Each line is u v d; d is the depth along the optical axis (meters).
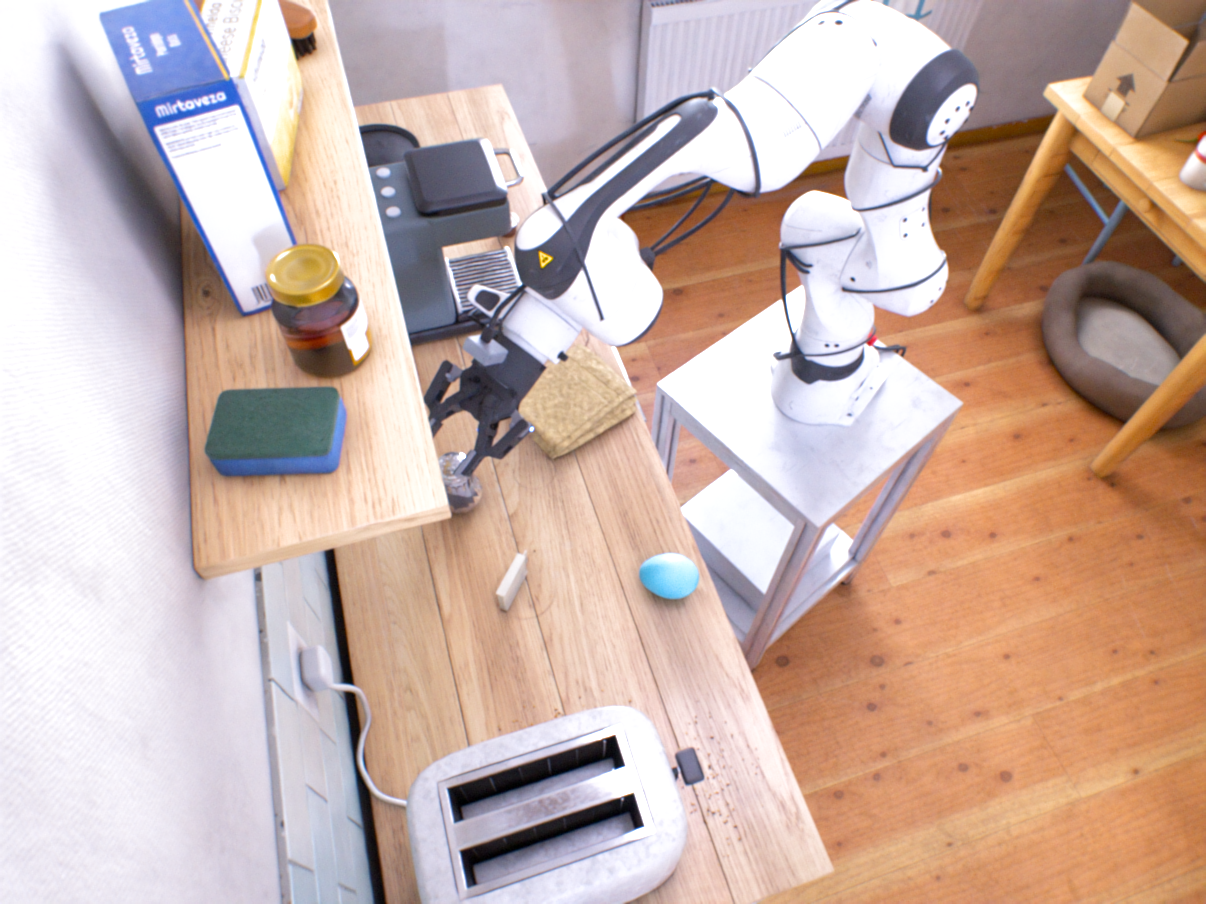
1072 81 2.059
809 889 1.679
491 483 1.181
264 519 0.624
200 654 0.574
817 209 1.178
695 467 2.258
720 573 1.896
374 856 0.977
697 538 1.890
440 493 0.641
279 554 0.619
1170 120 1.918
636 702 1.007
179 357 0.699
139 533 0.520
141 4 0.634
